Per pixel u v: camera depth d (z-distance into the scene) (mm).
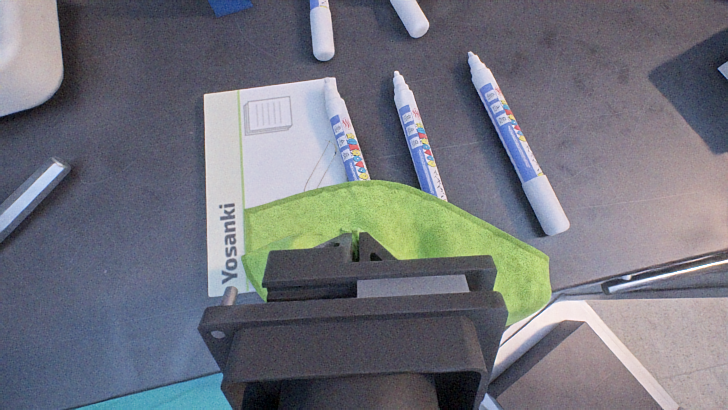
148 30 317
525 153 262
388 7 314
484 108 288
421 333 127
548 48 298
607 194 268
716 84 285
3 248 276
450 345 123
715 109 280
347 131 265
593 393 829
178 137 292
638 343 1083
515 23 305
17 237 278
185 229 274
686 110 281
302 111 285
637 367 940
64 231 277
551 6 308
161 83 305
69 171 278
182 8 322
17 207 267
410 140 271
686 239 258
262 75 303
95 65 311
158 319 259
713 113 280
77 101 304
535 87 291
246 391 140
